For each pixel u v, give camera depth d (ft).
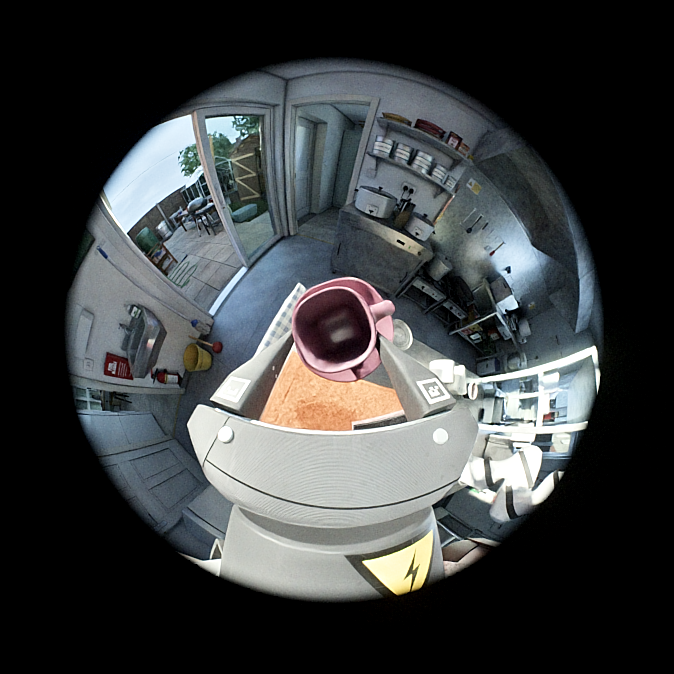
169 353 1.948
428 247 2.674
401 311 5.107
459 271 3.834
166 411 1.896
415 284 4.208
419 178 1.780
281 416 0.865
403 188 2.293
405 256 3.257
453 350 4.912
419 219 2.202
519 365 2.041
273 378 0.253
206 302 3.994
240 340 3.785
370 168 2.120
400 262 3.530
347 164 4.529
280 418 0.858
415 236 2.613
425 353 1.254
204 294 4.096
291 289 4.722
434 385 0.171
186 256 4.718
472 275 3.510
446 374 0.912
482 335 4.371
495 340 4.579
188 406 2.455
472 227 1.993
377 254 3.599
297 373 1.011
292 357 1.050
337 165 4.739
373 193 2.106
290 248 5.565
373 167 2.054
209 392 2.934
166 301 1.585
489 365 3.872
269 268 4.967
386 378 1.105
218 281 4.418
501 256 1.856
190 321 2.496
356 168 2.236
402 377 0.218
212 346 3.206
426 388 0.169
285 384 0.965
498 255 1.945
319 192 5.719
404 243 2.844
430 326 5.123
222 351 3.531
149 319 0.915
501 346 3.962
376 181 2.510
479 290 3.756
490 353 4.294
